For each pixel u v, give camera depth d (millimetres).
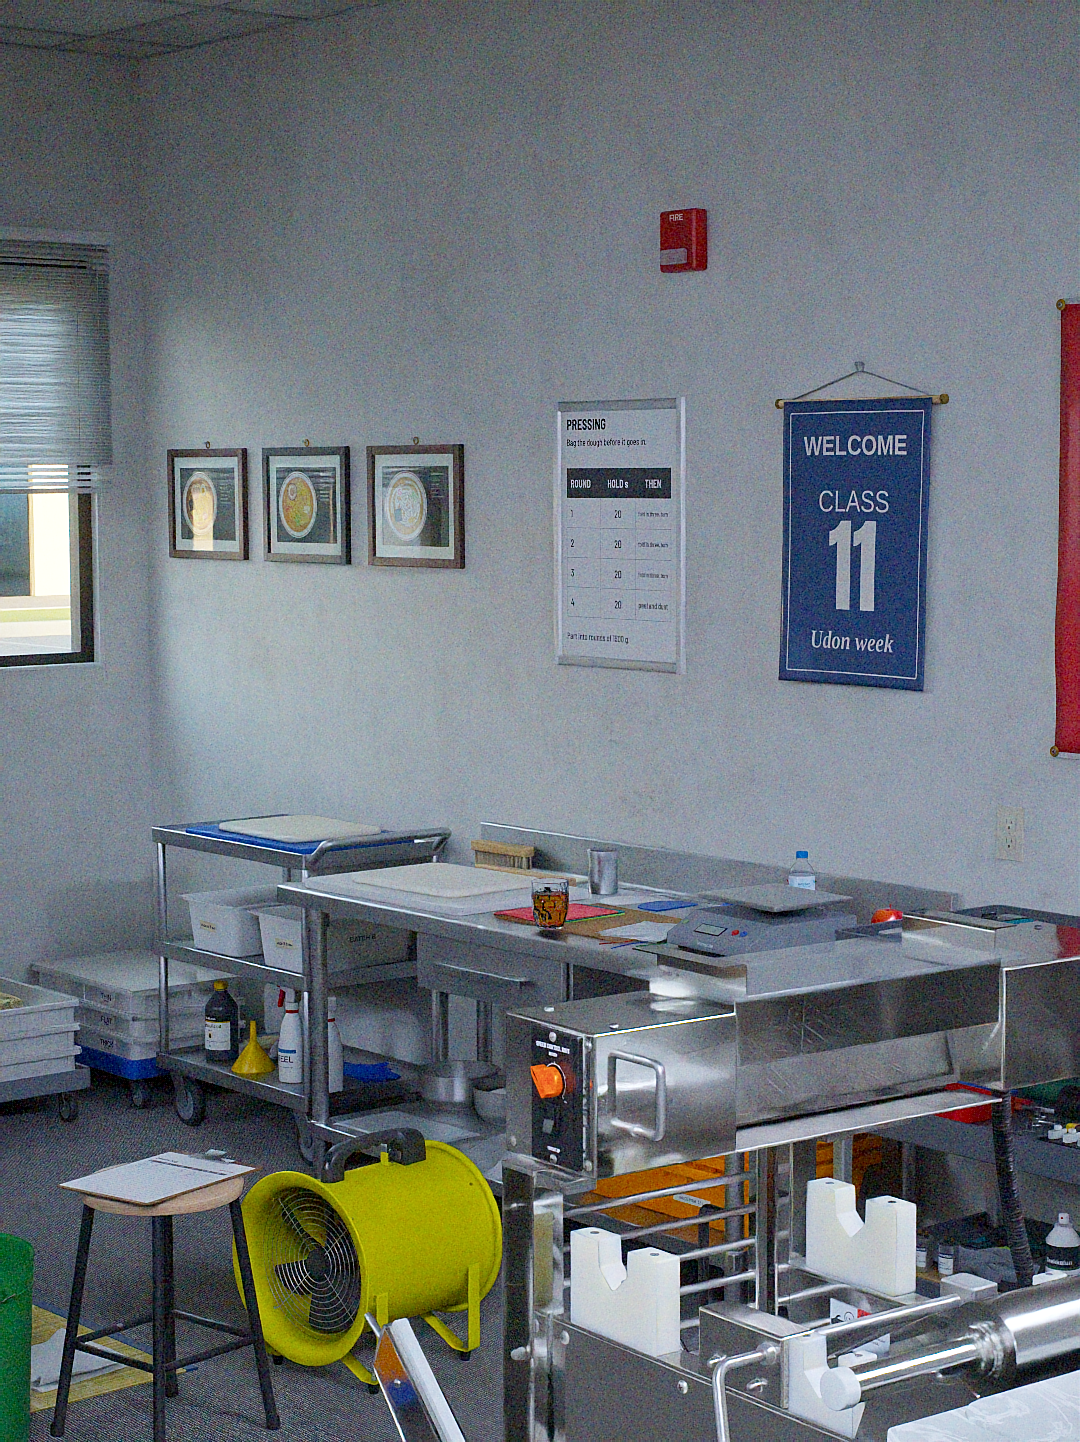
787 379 6054
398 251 7124
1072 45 5385
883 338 5824
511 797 6905
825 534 5954
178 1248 6229
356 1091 6980
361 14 7183
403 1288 5262
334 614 7451
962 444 5671
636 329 6429
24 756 7961
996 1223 5680
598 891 6389
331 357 7386
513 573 6841
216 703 7938
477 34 6816
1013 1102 5299
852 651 5908
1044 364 5490
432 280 7021
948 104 5642
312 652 7544
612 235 6473
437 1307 5437
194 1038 7686
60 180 7903
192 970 7849
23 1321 4673
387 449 7182
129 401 8102
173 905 8192
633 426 6452
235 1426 5061
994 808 5667
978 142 5586
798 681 6087
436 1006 7140
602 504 6556
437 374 7030
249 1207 5340
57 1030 7385
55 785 8033
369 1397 5217
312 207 7410
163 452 8074
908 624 5778
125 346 8080
